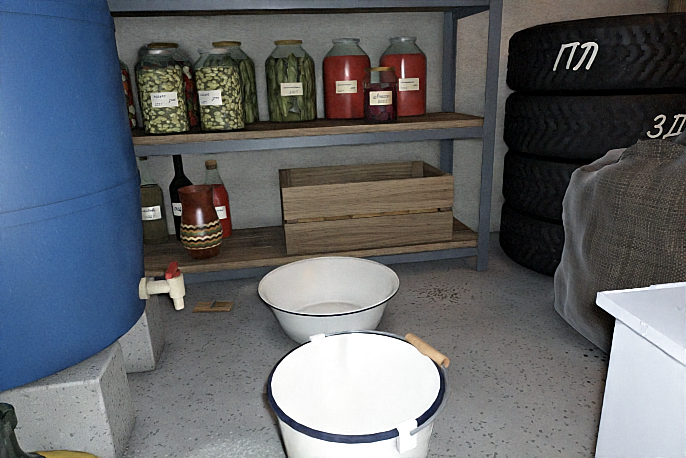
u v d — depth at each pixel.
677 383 0.373
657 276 0.865
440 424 0.830
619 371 0.439
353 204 1.363
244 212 1.658
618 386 0.442
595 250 0.962
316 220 1.389
